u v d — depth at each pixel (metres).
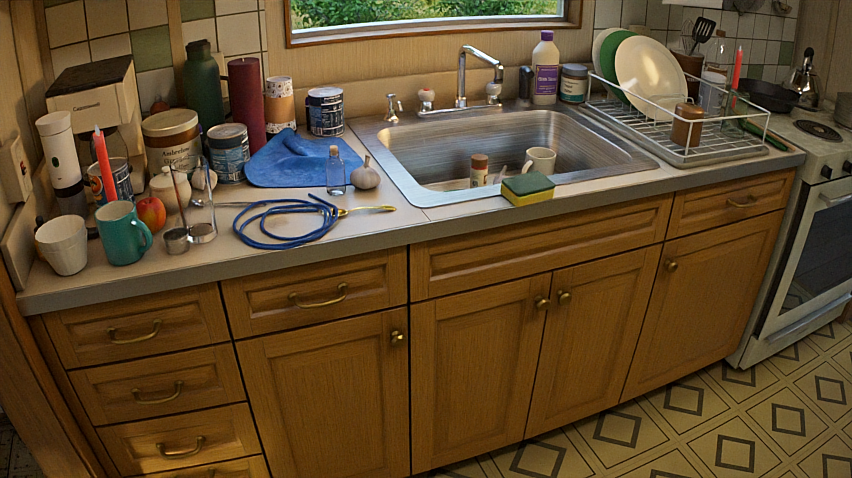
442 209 1.143
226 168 1.219
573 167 1.619
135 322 1.005
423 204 1.152
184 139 1.172
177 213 1.132
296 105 1.520
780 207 1.569
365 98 1.580
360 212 1.133
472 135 1.611
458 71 1.564
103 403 1.064
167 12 1.298
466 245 1.187
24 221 0.949
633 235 1.359
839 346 2.007
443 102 1.669
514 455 1.696
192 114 1.207
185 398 1.125
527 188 1.151
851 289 2.011
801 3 2.032
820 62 2.026
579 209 1.224
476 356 1.360
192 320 1.049
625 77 1.511
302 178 1.260
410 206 1.154
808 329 1.996
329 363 1.213
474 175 1.556
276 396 1.208
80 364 0.998
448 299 1.240
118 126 1.254
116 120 1.106
